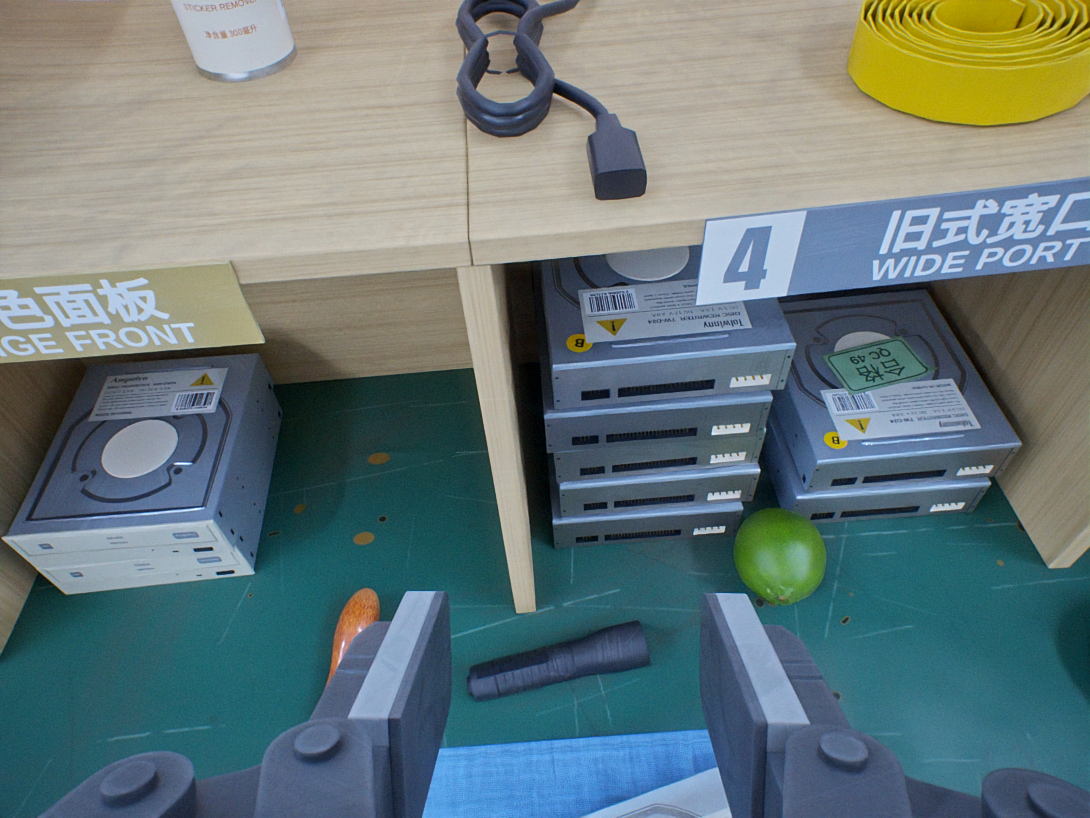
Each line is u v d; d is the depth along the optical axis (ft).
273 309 2.190
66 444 1.950
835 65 1.253
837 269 1.089
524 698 1.730
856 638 1.781
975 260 1.096
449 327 2.287
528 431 2.240
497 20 1.441
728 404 1.571
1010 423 1.958
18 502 1.965
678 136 1.142
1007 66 1.055
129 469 1.878
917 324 2.063
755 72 1.254
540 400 2.319
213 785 0.295
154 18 1.524
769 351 1.481
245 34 1.282
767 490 2.060
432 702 0.382
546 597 1.888
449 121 1.209
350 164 1.142
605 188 1.032
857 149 1.091
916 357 1.974
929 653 1.750
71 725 1.753
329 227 1.041
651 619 1.836
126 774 0.272
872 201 1.011
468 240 1.017
